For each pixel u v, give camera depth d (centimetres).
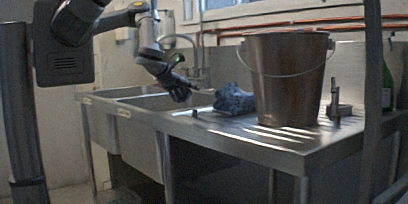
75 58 88.2
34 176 90.0
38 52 83.8
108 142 173.5
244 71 170.1
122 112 140.3
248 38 94.6
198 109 125.5
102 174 240.7
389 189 71.2
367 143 67.0
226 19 177.8
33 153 89.8
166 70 105.5
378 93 64.4
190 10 211.8
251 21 163.2
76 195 260.3
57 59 86.1
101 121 177.4
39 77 84.6
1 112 241.6
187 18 211.0
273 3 158.9
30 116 89.2
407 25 100.5
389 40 100.4
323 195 140.4
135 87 222.6
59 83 87.3
